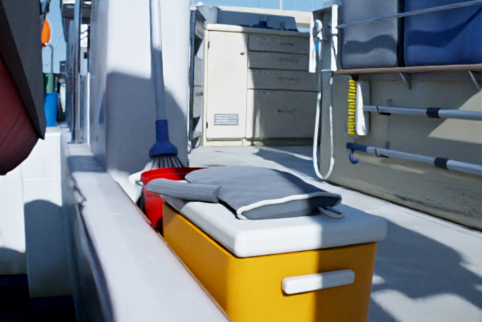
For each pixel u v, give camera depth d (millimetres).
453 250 1219
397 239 1325
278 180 675
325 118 2231
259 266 537
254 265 535
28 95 497
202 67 3507
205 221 611
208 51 3589
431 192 1597
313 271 564
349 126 1945
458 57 1394
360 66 1877
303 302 566
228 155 3187
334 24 2029
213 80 3631
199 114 3454
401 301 901
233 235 533
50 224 2825
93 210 911
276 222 567
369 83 1890
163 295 530
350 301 592
